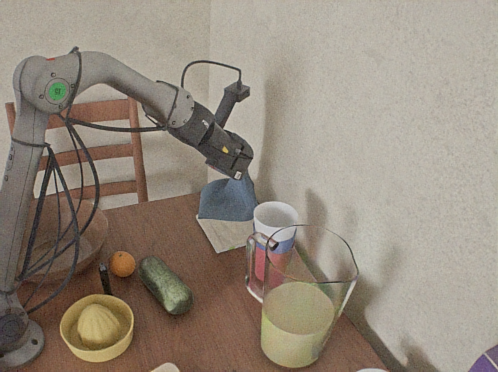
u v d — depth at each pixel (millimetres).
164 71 1265
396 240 650
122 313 712
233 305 764
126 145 1236
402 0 545
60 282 771
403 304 655
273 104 960
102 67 556
